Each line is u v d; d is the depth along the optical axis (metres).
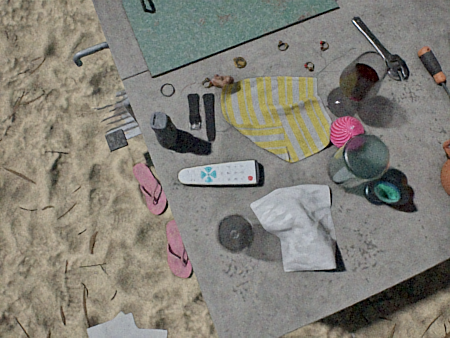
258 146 0.931
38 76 1.887
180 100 0.956
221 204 0.904
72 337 1.646
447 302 1.663
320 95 0.956
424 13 1.001
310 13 0.992
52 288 1.686
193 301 1.668
